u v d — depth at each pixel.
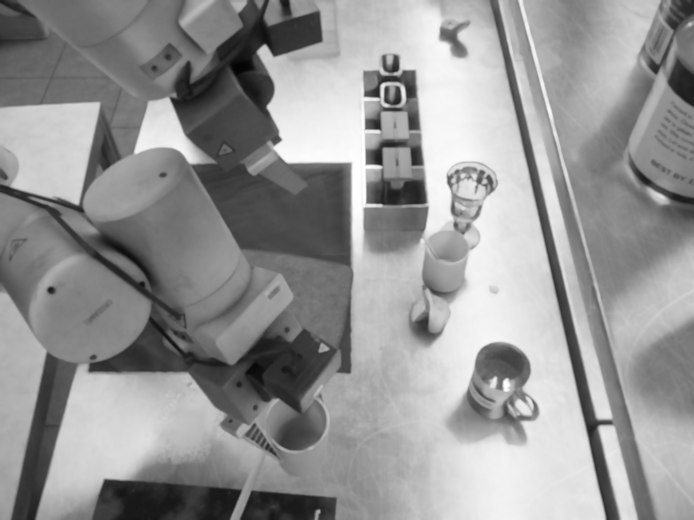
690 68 0.477
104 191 0.573
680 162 0.523
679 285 0.506
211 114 0.554
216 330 0.618
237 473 0.858
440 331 0.981
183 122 0.564
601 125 0.612
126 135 2.547
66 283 0.537
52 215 0.604
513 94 1.349
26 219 0.628
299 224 1.104
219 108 0.553
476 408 0.897
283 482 0.851
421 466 0.862
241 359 0.634
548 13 0.717
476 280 1.035
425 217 1.067
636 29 0.699
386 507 0.831
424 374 0.940
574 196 0.560
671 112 0.507
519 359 0.846
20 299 0.559
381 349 0.964
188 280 0.601
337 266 1.049
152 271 0.591
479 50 1.379
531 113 1.263
